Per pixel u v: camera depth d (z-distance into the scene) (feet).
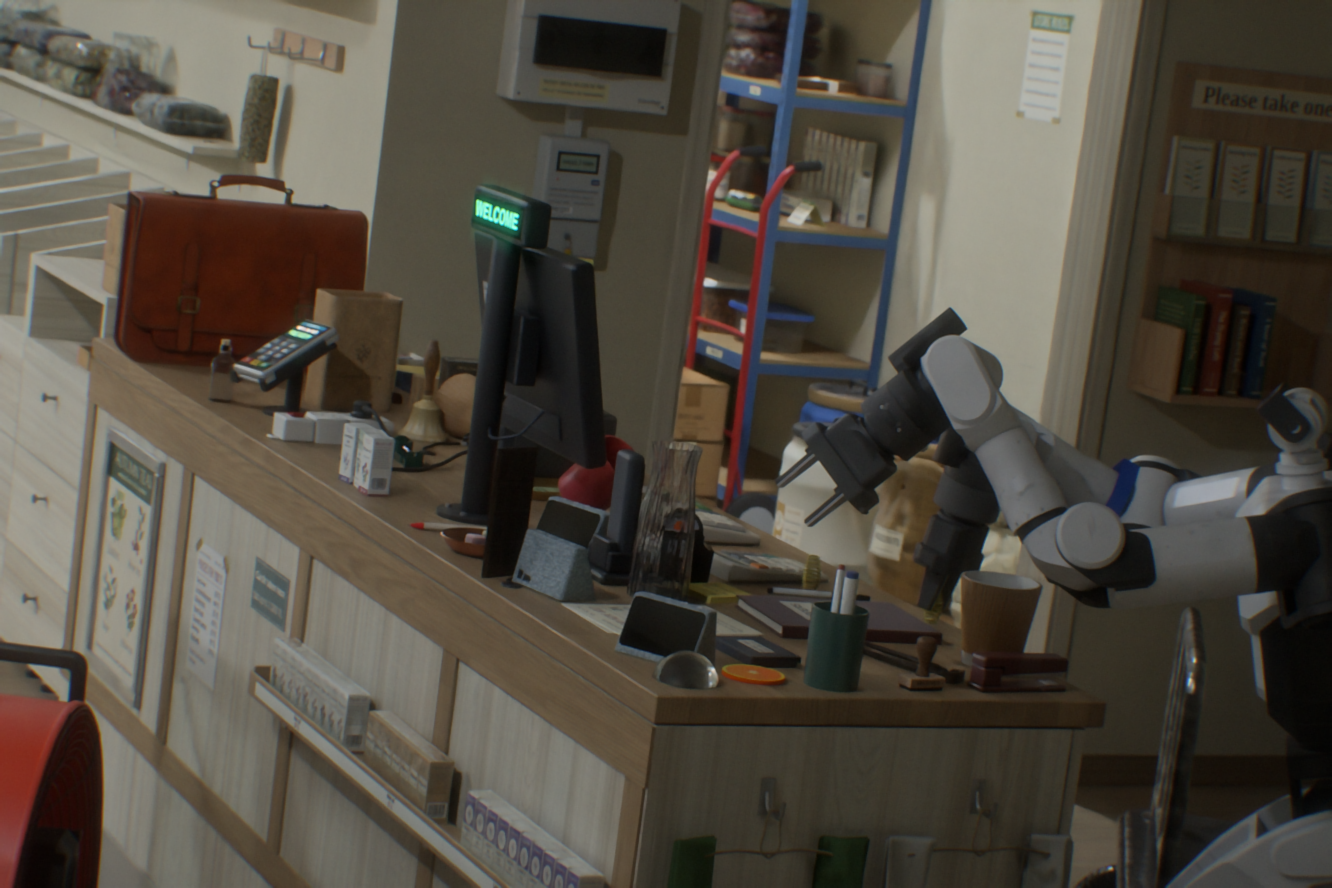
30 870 13.188
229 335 18.815
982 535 14.352
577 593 13.884
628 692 12.656
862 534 29.008
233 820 16.727
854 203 32.976
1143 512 14.379
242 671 16.754
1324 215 24.050
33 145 27.897
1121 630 24.187
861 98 32.199
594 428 14.939
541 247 14.957
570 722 13.113
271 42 22.948
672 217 21.941
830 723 12.789
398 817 14.206
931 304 32.060
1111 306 23.531
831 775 12.839
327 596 15.696
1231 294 23.351
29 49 26.978
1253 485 14.014
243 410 17.533
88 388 19.407
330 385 17.863
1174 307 23.451
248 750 16.617
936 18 32.219
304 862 15.818
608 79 21.238
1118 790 24.258
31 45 26.908
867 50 33.423
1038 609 24.005
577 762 13.076
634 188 21.778
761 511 30.903
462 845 13.590
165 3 25.208
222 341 17.675
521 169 21.404
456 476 16.425
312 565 15.900
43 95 28.234
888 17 33.068
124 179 25.564
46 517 22.031
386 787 14.347
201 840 17.220
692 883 12.534
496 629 13.819
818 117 34.291
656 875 12.591
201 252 18.642
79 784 13.908
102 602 18.966
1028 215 30.557
